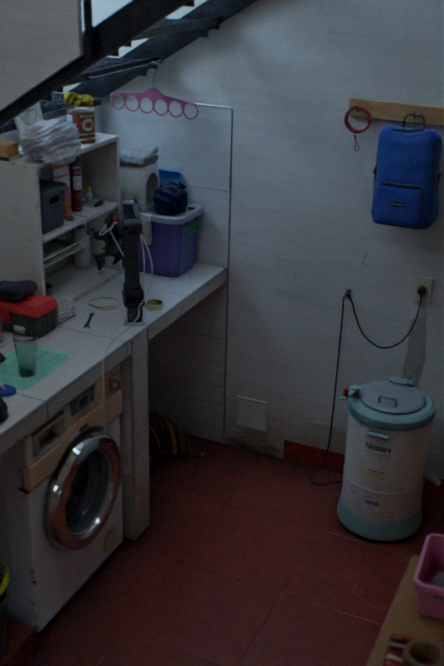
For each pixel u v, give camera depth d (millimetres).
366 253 3869
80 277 3962
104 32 3141
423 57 3478
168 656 3231
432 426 4045
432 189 3526
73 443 3273
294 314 4122
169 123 4024
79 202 3768
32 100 3363
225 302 4249
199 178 4064
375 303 3938
